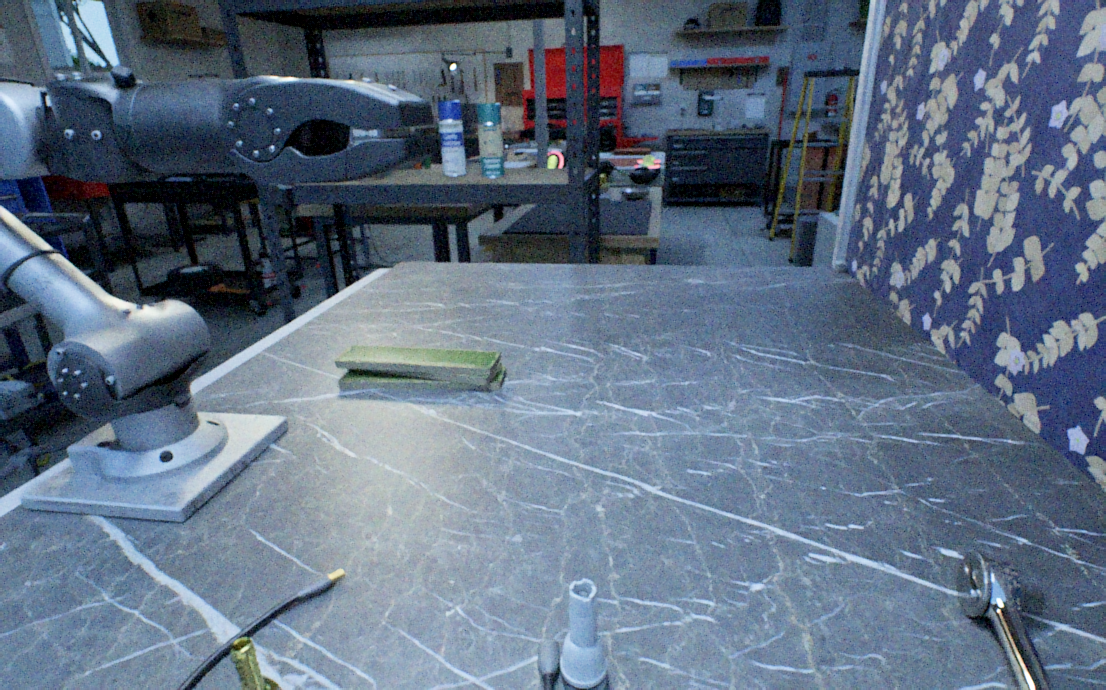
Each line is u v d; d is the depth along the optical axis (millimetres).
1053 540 438
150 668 356
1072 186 538
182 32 5841
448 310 977
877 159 997
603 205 2486
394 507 494
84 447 519
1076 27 539
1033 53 598
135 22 5690
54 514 497
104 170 427
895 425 597
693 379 709
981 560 368
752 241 5390
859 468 529
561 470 539
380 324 921
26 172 438
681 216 6677
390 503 500
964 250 717
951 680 335
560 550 441
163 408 519
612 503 492
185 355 538
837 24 6618
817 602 390
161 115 405
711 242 5395
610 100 6854
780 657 352
